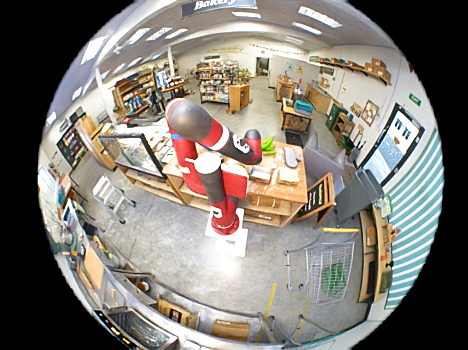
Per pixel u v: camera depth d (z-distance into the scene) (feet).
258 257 4.719
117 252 3.381
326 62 10.295
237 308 3.226
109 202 5.259
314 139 6.050
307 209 4.899
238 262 4.584
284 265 4.427
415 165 1.730
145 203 6.050
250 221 5.463
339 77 9.268
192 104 0.941
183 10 1.378
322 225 5.463
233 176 1.413
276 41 18.651
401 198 2.729
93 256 1.456
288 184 3.465
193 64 27.330
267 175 3.694
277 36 14.947
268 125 11.053
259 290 3.771
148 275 3.321
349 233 4.951
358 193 3.845
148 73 13.714
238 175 1.382
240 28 9.869
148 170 4.174
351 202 4.277
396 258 1.679
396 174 3.396
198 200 5.998
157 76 22.582
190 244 4.964
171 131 1.424
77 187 5.957
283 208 4.411
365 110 6.169
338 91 10.297
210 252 4.812
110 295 0.913
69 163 6.610
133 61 11.149
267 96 17.032
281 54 21.469
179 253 4.639
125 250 4.118
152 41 7.670
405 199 2.384
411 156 2.048
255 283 3.984
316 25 4.526
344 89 8.885
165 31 6.651
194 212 5.962
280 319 2.729
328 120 11.607
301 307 2.989
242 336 1.705
